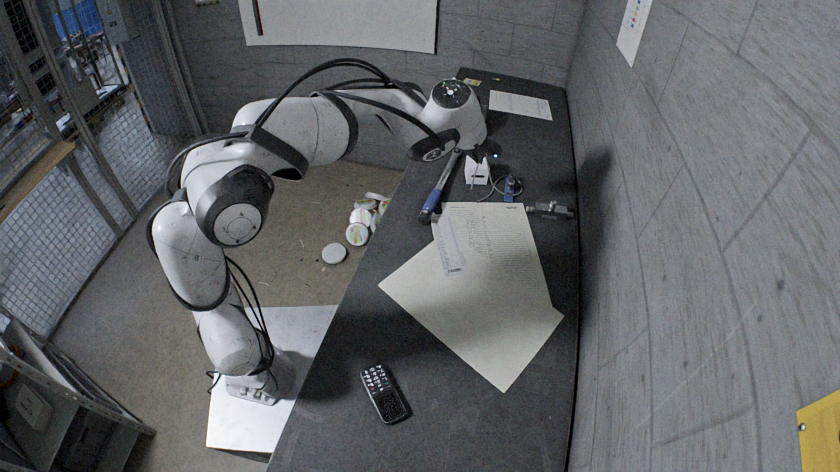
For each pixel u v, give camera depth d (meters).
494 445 0.632
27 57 2.009
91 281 1.797
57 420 0.757
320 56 2.040
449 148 0.675
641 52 0.688
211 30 2.015
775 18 0.224
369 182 2.506
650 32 0.630
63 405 0.804
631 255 0.629
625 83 0.799
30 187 1.093
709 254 0.365
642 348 0.489
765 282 0.248
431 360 0.760
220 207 0.387
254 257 2.029
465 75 1.753
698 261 0.389
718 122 0.371
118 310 1.685
